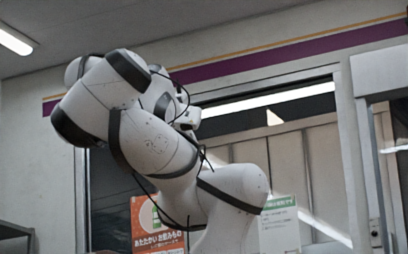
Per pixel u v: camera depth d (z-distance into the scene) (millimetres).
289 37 4964
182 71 5181
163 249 4982
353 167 4619
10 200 5433
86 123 1850
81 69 1934
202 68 5133
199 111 2381
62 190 5300
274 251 4719
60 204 5280
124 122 1834
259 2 4946
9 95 5649
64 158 5355
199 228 2060
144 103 2247
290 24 4983
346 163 4653
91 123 1851
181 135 1949
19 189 5428
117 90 1846
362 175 4589
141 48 5340
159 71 2282
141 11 4966
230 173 1963
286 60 4932
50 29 5103
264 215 4795
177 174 1884
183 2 4897
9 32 5074
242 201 1941
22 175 5446
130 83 1847
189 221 2025
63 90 5489
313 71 4865
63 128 1855
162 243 4994
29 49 5257
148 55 5307
